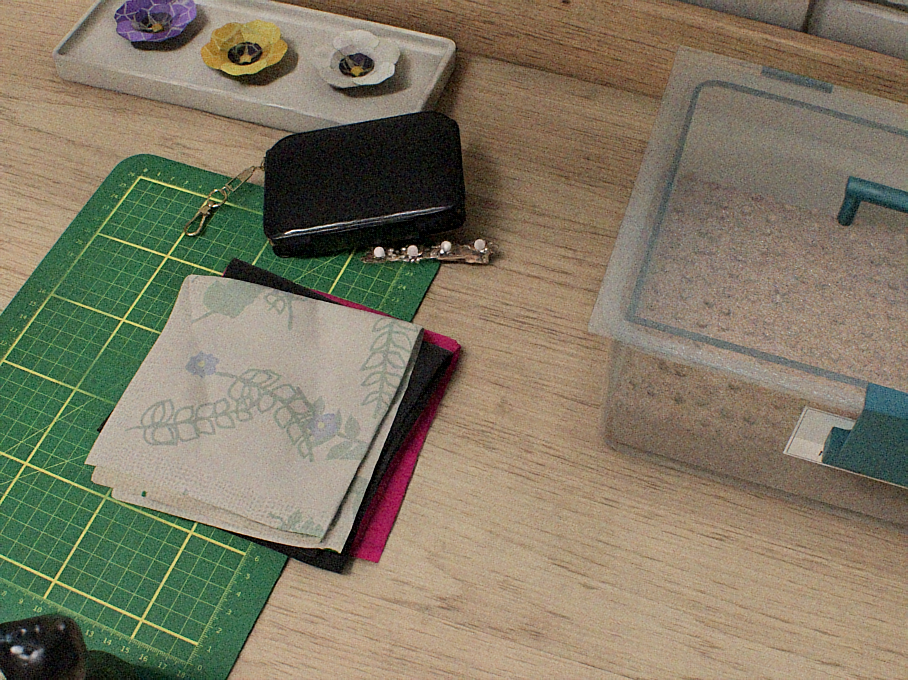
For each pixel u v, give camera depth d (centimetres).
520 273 64.1
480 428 58.0
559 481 56.2
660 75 71.6
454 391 59.3
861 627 51.7
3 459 55.9
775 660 50.7
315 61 71.0
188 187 67.4
